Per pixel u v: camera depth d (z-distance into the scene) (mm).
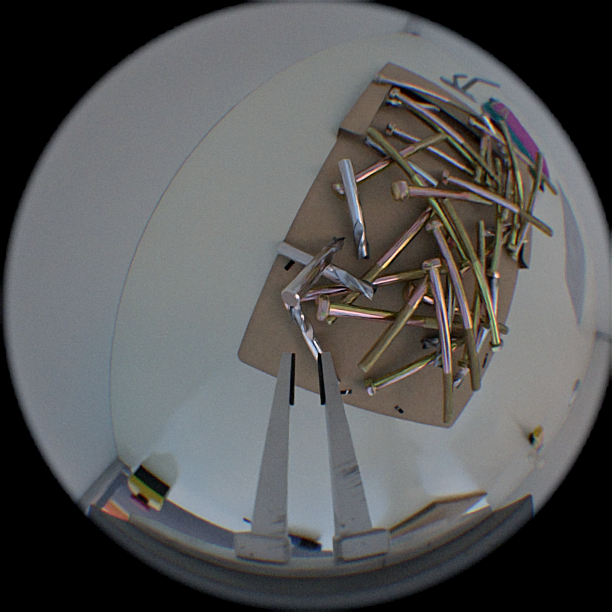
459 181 125
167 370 162
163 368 162
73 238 65
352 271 151
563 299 154
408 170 119
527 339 160
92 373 127
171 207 145
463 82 108
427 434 171
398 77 107
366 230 148
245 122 135
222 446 172
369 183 143
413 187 107
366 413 166
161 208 145
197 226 147
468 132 130
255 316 154
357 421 167
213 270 152
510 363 163
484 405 169
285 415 78
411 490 186
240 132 137
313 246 149
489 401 169
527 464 227
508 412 174
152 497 142
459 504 189
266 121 135
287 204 146
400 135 128
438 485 188
